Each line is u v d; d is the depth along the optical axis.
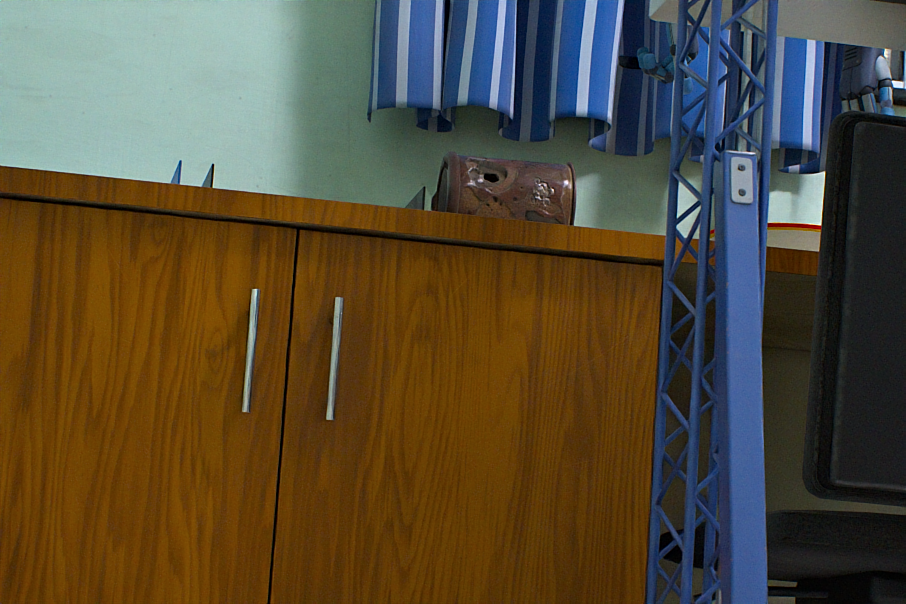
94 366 2.823
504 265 2.927
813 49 3.457
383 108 3.359
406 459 2.872
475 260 2.921
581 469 2.908
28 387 2.806
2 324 2.811
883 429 2.819
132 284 2.844
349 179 3.473
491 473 2.888
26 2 3.426
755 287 2.229
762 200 2.279
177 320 2.847
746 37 2.388
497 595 2.869
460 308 2.910
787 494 3.490
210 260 2.864
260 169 3.452
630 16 3.569
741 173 2.265
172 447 2.825
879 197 2.834
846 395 2.811
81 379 2.818
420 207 3.066
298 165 3.463
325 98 3.484
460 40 3.356
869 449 2.814
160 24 3.456
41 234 2.833
